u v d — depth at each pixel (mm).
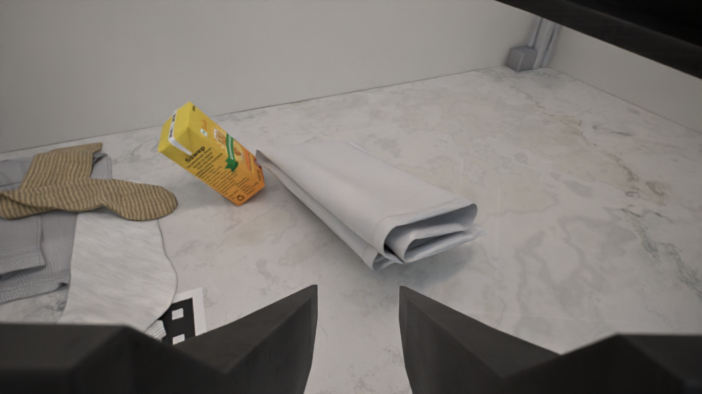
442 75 693
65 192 391
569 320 299
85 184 408
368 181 331
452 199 292
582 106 601
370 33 584
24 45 423
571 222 389
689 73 71
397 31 600
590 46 650
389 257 255
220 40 502
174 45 484
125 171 451
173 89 517
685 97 541
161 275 327
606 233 376
